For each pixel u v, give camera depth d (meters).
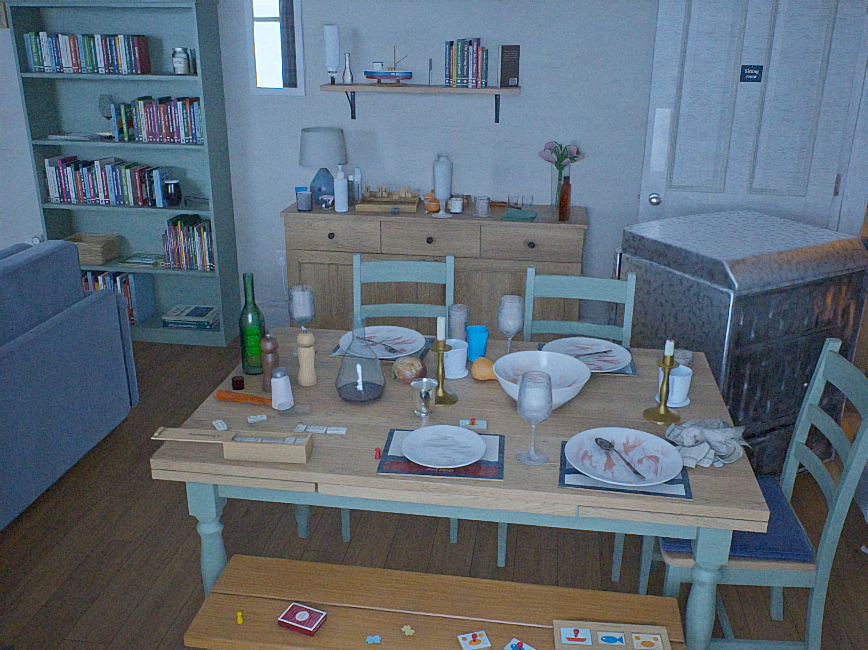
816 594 2.089
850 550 2.869
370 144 4.367
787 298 2.915
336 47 4.053
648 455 1.935
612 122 4.149
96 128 4.516
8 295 2.960
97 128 4.515
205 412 2.152
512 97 4.178
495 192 4.358
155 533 2.928
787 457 2.349
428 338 2.650
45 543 2.868
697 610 1.922
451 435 2.014
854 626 2.508
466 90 4.005
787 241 3.035
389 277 3.010
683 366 2.241
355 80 4.262
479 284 4.107
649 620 1.863
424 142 4.321
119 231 4.710
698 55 3.568
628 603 1.917
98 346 3.345
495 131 4.249
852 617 2.545
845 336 3.163
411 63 4.192
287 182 4.506
